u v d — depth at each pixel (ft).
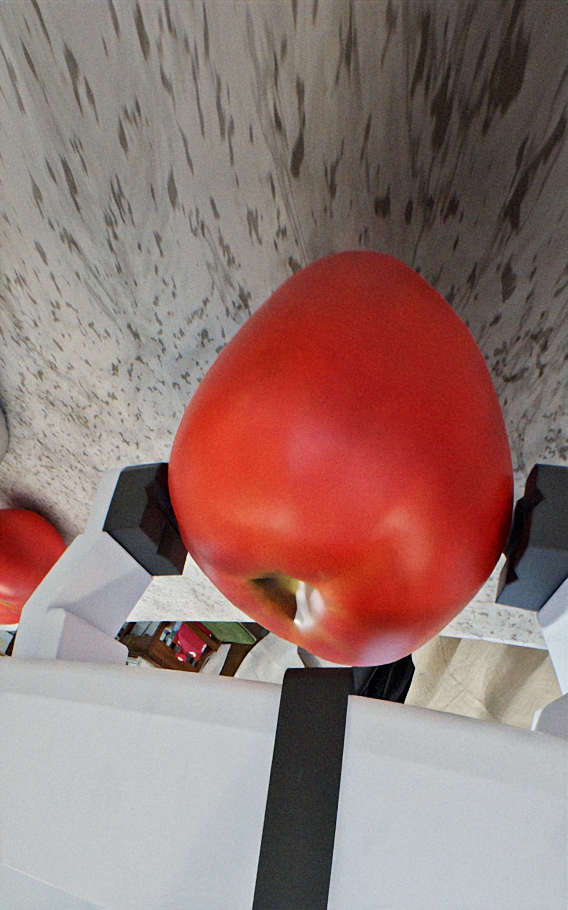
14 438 0.386
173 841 0.171
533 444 0.185
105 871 0.184
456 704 2.019
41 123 0.169
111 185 0.169
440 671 2.334
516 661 1.843
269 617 0.244
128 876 0.180
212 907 0.168
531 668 1.839
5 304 0.241
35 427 0.354
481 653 1.948
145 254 0.181
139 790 0.174
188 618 0.788
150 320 0.208
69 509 0.525
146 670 0.177
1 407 0.341
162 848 0.173
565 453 0.180
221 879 0.166
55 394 0.298
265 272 0.165
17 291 0.229
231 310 0.185
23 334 0.254
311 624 0.224
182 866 0.171
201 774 0.165
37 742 0.191
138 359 0.237
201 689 0.165
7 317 0.248
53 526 0.586
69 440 0.360
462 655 2.101
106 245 0.186
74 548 0.214
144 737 0.172
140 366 0.242
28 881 0.211
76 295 0.213
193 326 0.201
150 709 0.170
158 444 0.326
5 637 5.121
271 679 6.913
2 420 0.336
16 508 0.535
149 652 6.473
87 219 0.182
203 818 0.166
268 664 6.813
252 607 0.239
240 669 6.978
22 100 0.169
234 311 0.185
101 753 0.179
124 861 0.180
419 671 2.358
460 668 2.078
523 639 0.361
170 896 0.174
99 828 0.183
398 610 0.182
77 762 0.184
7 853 0.204
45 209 0.189
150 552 0.230
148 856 0.176
